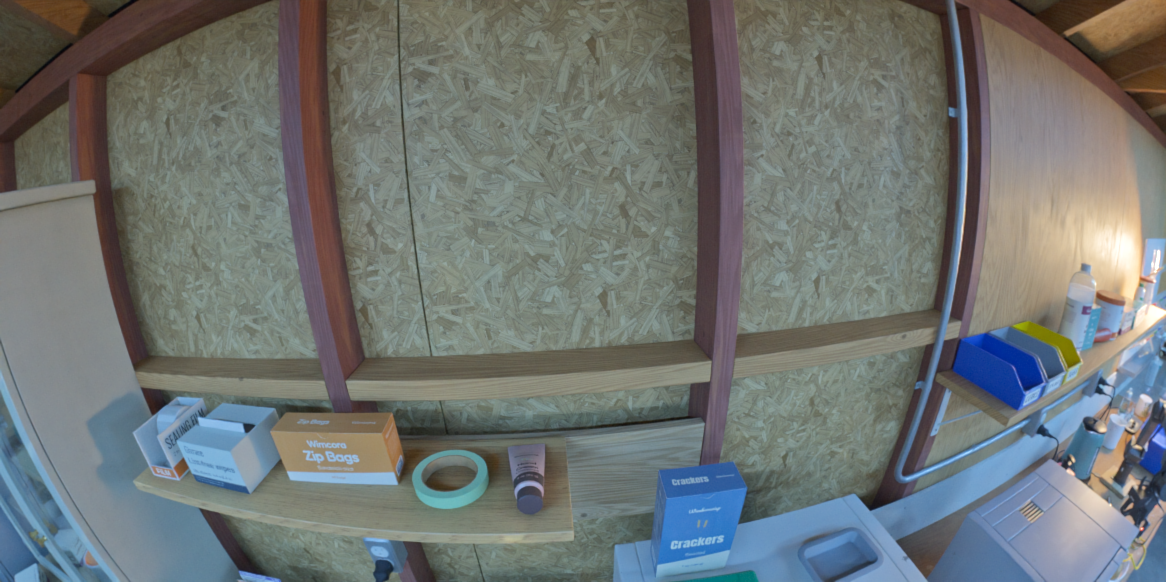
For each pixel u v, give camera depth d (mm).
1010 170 526
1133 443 413
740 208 540
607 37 556
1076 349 457
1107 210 552
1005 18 436
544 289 655
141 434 444
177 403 547
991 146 513
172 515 594
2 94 407
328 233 575
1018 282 593
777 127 595
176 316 649
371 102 569
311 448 491
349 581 854
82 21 403
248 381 591
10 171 497
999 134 506
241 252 621
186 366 626
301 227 528
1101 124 480
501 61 562
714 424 632
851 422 758
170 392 696
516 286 653
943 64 554
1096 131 488
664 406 719
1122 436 586
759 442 754
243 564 817
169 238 607
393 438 530
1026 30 437
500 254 638
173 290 634
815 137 599
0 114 394
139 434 440
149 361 638
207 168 578
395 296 651
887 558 446
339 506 463
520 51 559
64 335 415
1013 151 515
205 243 613
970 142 540
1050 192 538
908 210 635
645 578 527
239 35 520
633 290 660
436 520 452
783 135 598
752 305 674
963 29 475
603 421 723
